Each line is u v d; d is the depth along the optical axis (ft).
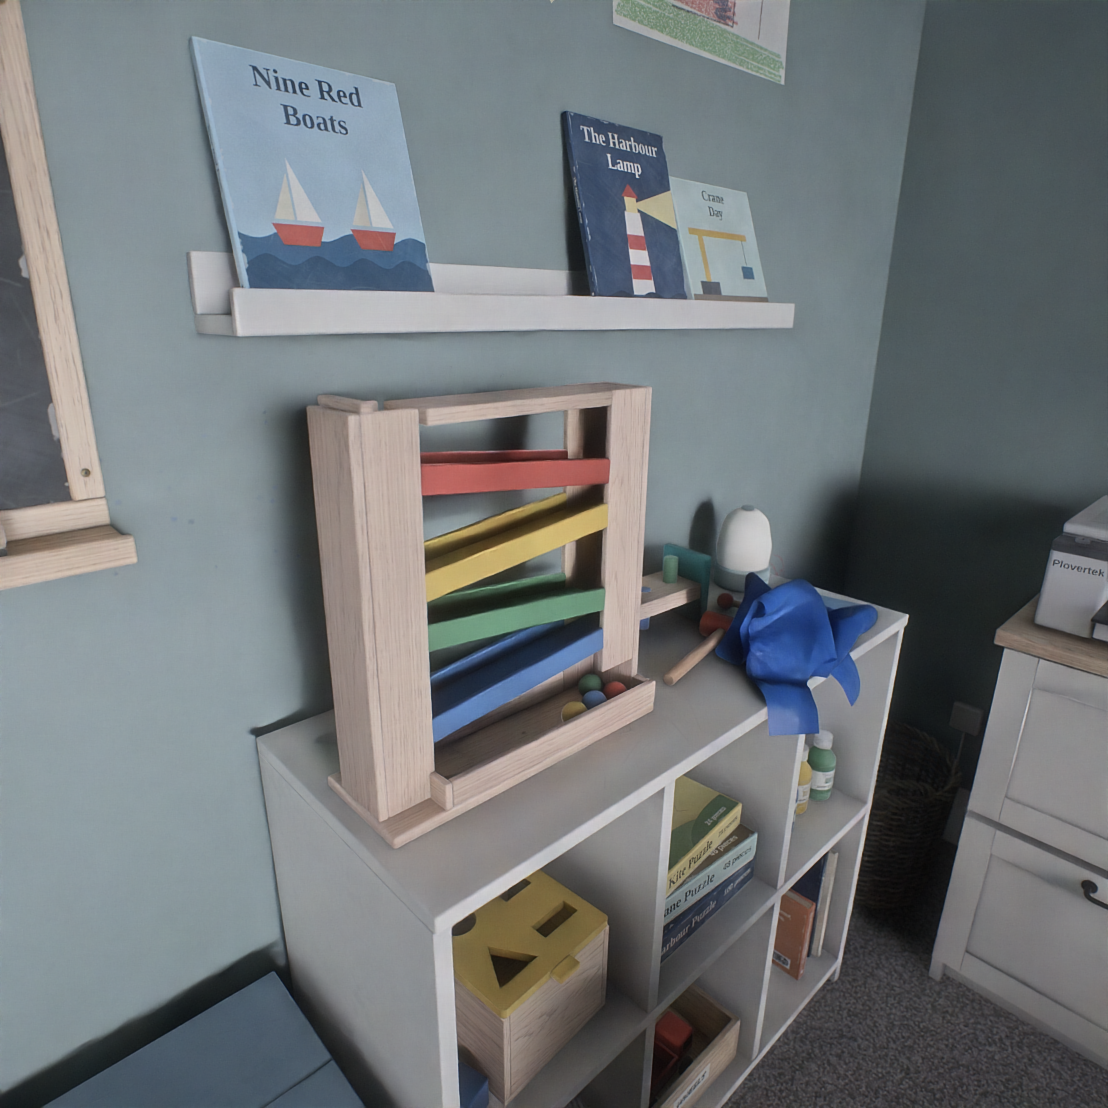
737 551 4.002
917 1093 3.912
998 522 5.132
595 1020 2.850
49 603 2.135
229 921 2.812
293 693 2.775
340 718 2.191
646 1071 3.001
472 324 2.518
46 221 1.869
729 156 3.776
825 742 4.082
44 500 2.036
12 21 1.729
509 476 2.178
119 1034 2.605
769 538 4.043
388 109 2.425
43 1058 2.434
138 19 1.944
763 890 3.515
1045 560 4.967
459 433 3.022
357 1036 2.529
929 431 5.342
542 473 2.268
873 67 4.523
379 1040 2.372
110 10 1.898
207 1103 2.319
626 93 3.194
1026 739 3.846
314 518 2.664
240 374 2.360
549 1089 2.589
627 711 2.736
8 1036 2.339
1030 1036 4.233
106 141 1.962
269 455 2.492
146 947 2.599
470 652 3.358
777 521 5.041
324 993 2.702
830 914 4.487
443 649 3.242
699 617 3.648
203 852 2.668
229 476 2.415
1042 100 4.446
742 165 3.866
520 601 2.559
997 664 5.333
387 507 1.911
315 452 1.940
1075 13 4.246
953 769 5.115
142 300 2.115
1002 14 4.497
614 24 3.057
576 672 2.937
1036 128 4.498
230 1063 2.446
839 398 5.245
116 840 2.436
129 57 1.951
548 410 2.225
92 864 2.399
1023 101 4.516
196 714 2.528
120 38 1.928
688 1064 3.758
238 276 2.243
